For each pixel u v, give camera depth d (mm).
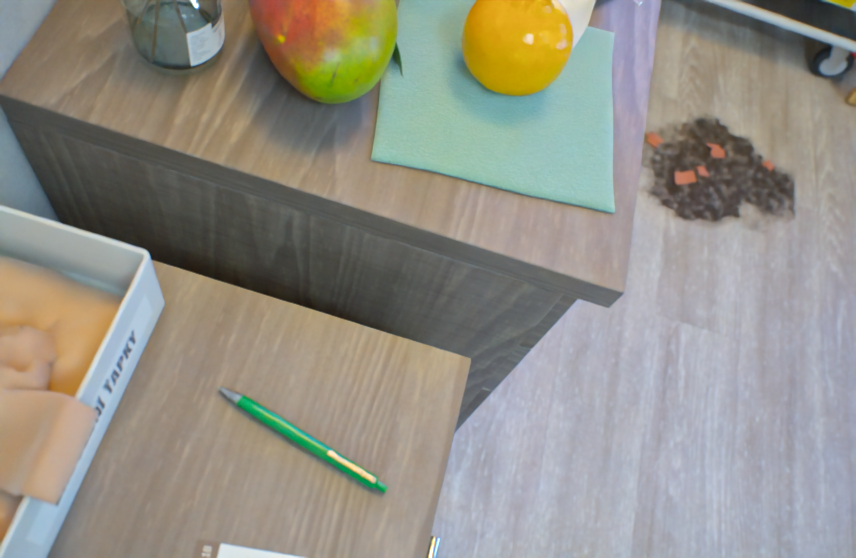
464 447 1291
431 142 557
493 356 694
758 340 1511
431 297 618
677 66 1825
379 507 484
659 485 1330
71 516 446
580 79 617
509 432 1319
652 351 1451
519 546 1234
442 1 625
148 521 453
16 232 470
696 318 1506
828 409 1471
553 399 1364
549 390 1371
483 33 539
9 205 583
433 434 513
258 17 500
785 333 1532
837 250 1661
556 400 1365
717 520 1322
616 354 1432
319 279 641
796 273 1609
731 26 1933
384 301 647
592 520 1278
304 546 465
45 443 388
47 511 409
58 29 541
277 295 694
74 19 548
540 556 1234
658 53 1833
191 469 472
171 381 494
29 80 517
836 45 1782
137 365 494
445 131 565
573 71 620
